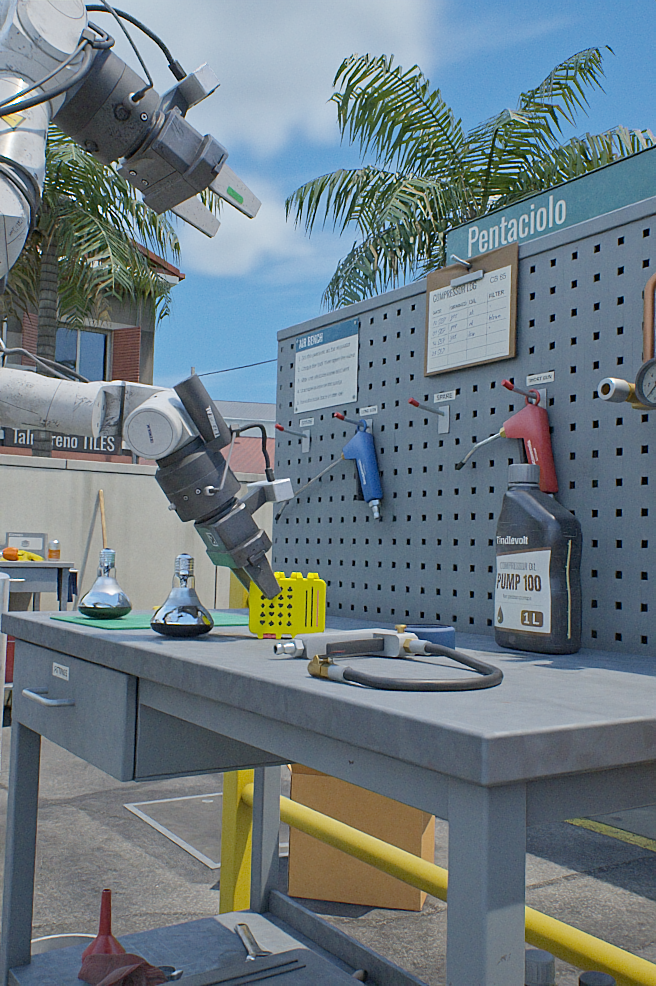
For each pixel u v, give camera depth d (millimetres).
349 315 1696
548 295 1299
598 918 2592
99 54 878
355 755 777
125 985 1398
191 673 976
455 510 1434
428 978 2199
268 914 1774
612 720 682
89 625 1347
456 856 658
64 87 755
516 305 1339
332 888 2669
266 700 846
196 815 3474
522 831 654
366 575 1615
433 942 2401
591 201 3984
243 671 895
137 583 6074
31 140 771
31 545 5480
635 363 1170
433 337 1484
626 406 1178
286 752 867
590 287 1237
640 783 735
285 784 3982
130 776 1154
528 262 1334
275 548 1876
